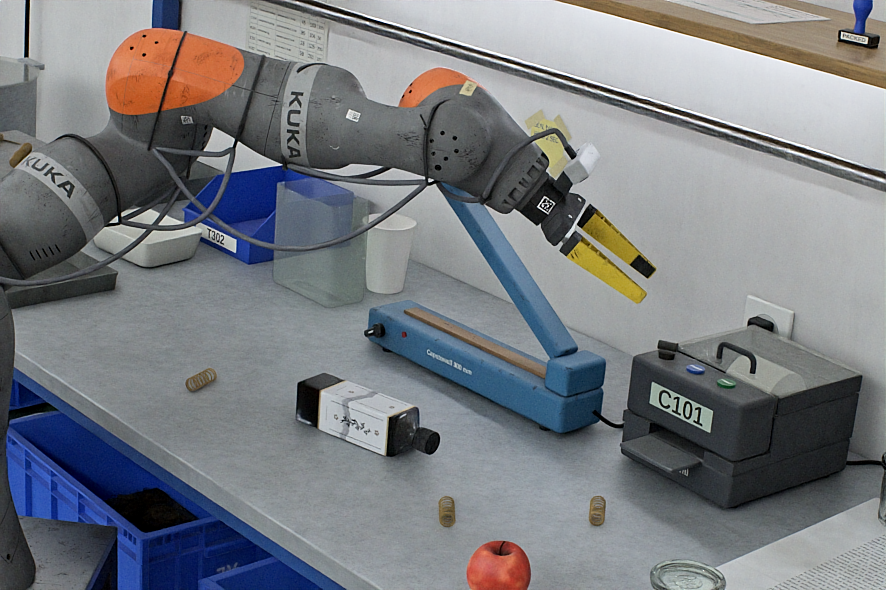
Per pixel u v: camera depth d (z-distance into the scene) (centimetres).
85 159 222.8
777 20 221.7
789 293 251.7
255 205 325.0
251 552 301.8
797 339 252.0
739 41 211.6
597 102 273.9
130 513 331.9
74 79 392.9
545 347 244.8
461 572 204.5
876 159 236.5
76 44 389.9
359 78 316.7
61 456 331.5
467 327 264.4
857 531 221.6
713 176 258.8
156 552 288.6
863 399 244.7
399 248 291.0
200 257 304.4
